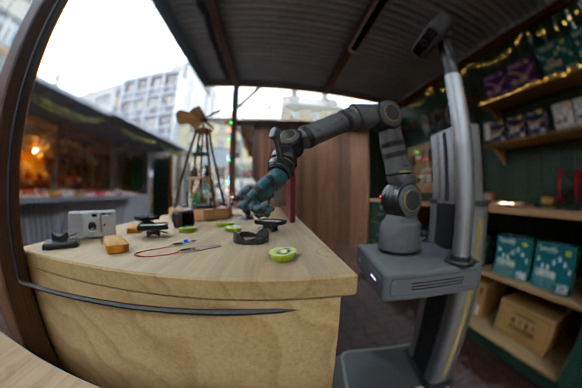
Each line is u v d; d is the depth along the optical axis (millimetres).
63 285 198
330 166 3602
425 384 520
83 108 1796
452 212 556
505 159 1131
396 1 1002
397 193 558
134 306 200
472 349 846
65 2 153
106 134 3021
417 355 636
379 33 1385
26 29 104
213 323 229
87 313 204
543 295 534
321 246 388
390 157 573
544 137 703
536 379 407
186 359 226
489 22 860
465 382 631
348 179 3646
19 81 131
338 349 1100
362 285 2054
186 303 225
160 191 5784
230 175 2376
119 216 3841
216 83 2322
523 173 986
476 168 487
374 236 2440
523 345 593
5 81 106
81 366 199
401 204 552
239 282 229
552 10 394
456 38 1170
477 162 486
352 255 3163
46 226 1851
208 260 289
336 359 778
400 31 1310
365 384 589
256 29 1471
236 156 2376
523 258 729
